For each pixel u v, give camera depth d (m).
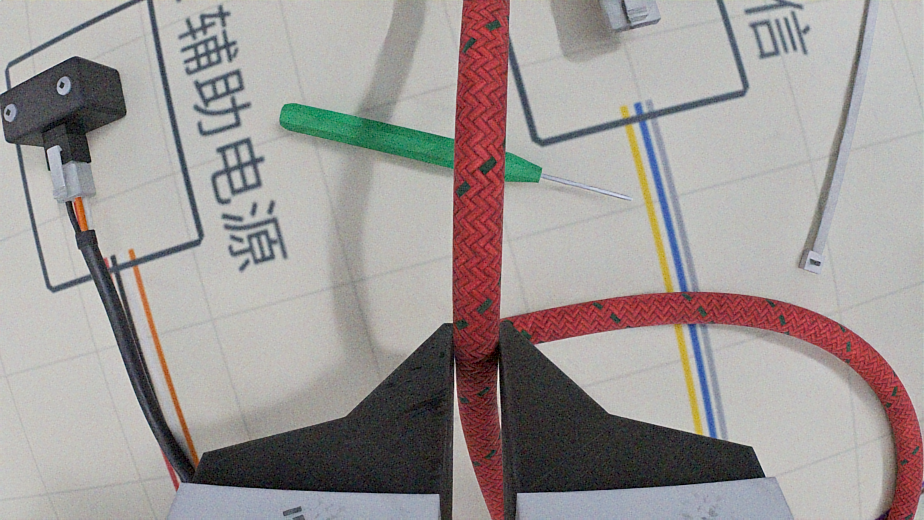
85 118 0.174
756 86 0.176
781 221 0.179
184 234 0.191
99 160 0.191
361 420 0.098
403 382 0.111
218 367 0.194
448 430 0.105
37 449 0.203
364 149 0.185
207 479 0.084
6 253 0.197
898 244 0.177
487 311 0.120
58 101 0.164
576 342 0.186
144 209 0.192
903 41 0.171
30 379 0.200
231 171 0.189
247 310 0.192
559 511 0.076
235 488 0.080
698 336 0.184
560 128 0.181
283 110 0.177
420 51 0.182
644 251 0.183
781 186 0.178
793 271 0.180
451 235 0.186
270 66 0.185
